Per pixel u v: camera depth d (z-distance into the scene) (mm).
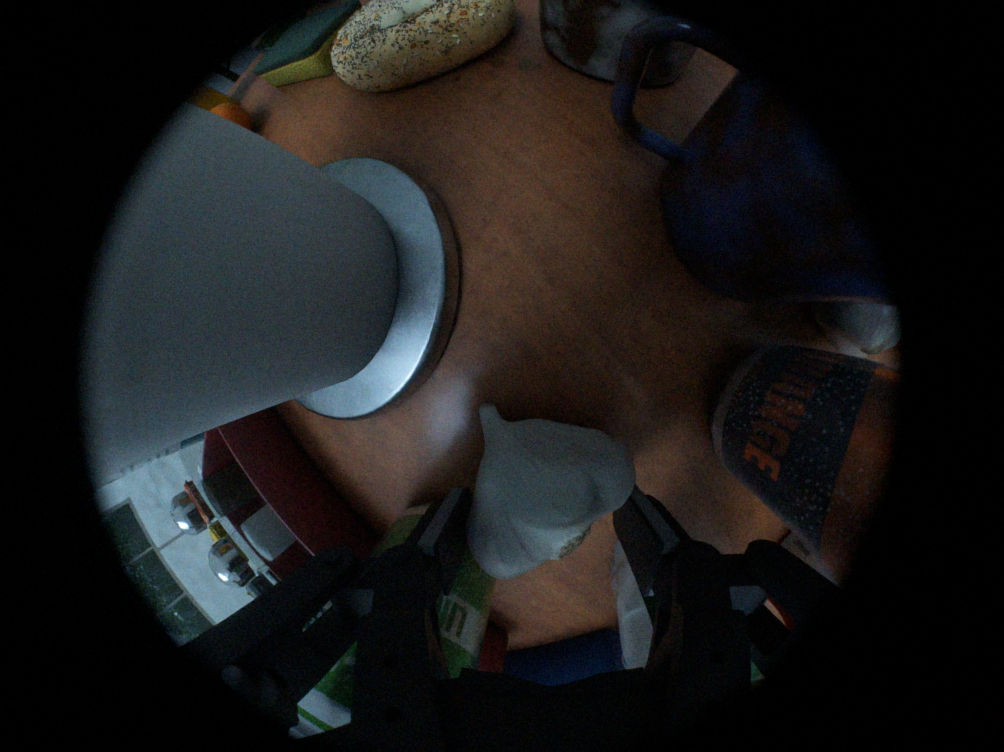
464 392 111
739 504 96
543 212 88
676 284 84
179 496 84
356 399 109
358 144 92
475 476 120
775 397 52
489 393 109
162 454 94
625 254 85
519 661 150
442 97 80
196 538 1103
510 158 84
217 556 72
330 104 87
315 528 114
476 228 94
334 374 83
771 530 94
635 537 62
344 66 57
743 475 63
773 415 51
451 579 63
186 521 79
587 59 54
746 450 60
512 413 109
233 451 100
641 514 61
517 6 52
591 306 93
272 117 93
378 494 137
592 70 59
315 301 55
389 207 86
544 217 88
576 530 64
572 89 69
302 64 63
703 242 61
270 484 108
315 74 76
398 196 85
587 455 65
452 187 91
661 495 104
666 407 95
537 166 83
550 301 95
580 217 85
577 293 93
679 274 82
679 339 88
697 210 55
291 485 119
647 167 74
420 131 86
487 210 91
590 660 116
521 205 89
